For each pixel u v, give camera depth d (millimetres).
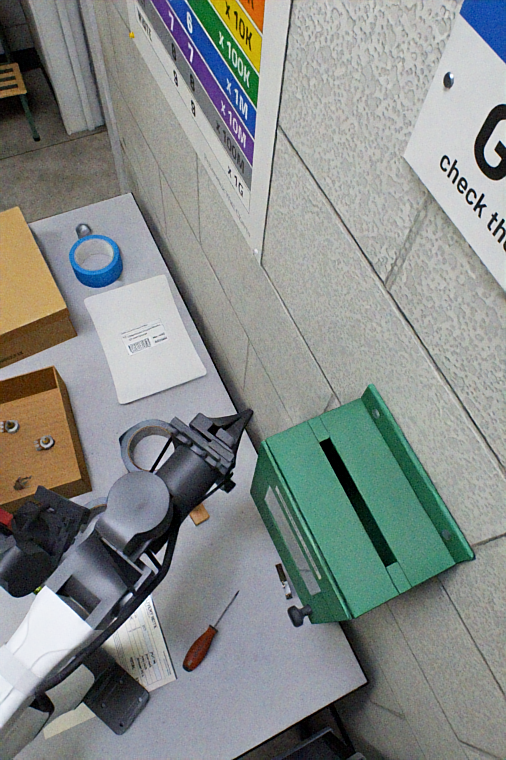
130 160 1281
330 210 468
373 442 519
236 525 989
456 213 318
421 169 332
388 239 403
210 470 595
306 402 727
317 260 530
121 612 548
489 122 272
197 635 910
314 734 1429
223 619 923
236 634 914
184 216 981
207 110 653
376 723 1073
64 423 1043
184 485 580
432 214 346
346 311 513
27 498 910
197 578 947
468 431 399
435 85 296
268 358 818
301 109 449
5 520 679
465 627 528
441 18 281
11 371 1085
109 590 531
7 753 583
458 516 459
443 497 472
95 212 1261
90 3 1027
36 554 630
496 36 250
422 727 789
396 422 497
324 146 437
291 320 663
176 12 627
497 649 483
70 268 1194
